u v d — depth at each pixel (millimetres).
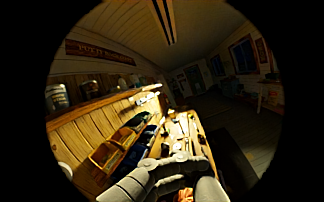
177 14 474
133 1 203
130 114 586
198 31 913
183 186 51
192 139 547
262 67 610
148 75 1305
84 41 231
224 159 691
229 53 1493
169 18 340
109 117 388
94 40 316
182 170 57
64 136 115
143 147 405
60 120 88
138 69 1000
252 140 590
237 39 883
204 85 4164
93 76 323
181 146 546
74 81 200
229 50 1404
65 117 104
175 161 61
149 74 1371
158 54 1547
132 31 567
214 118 1725
